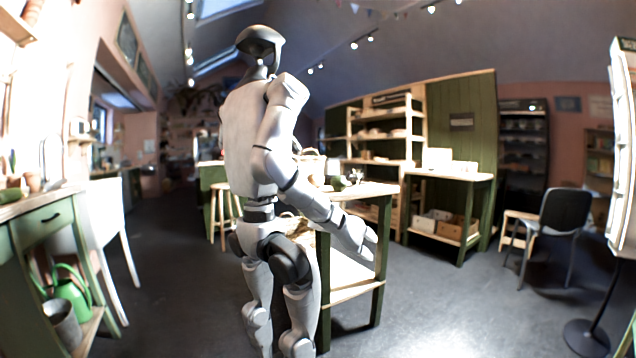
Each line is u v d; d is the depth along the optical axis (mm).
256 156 389
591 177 2035
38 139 586
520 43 2319
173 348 830
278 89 428
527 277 1346
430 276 1630
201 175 2269
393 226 2434
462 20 2696
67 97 832
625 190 411
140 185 4527
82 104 1132
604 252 1269
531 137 2923
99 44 1249
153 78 3882
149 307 1098
